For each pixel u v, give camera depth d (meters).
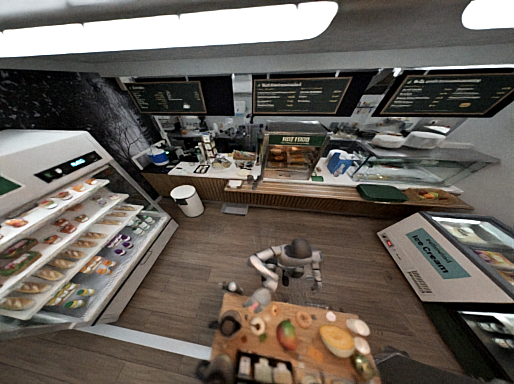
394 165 2.153
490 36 0.848
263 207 2.612
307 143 1.514
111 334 1.329
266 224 2.307
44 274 1.095
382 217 2.352
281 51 1.140
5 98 1.067
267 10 0.405
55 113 1.324
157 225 1.870
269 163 2.003
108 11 0.443
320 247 1.974
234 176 2.098
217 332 0.799
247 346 0.754
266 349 0.745
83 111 1.521
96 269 1.442
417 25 0.634
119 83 1.822
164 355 1.221
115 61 1.436
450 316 1.215
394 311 1.420
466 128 1.766
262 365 0.667
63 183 0.901
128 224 1.782
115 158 1.904
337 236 2.106
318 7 0.389
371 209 2.208
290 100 1.575
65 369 1.172
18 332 0.790
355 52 1.218
